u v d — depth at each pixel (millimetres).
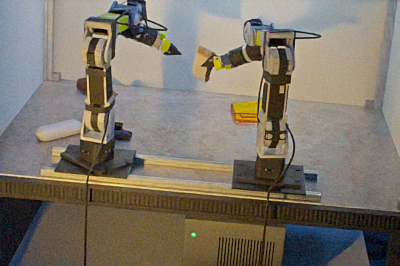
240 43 3267
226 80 3320
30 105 3075
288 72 2446
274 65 2430
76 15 3277
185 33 3269
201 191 2510
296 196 2500
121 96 3227
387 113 3153
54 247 3141
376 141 2974
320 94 3311
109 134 2552
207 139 2886
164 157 2668
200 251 2870
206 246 2862
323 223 2473
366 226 2468
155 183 2519
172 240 3252
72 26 3293
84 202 2552
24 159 2636
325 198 2521
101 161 2557
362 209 2475
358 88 3291
